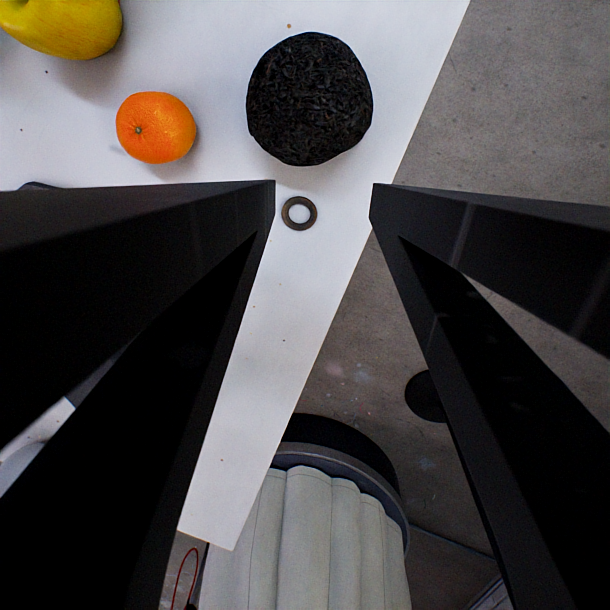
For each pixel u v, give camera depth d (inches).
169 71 10.24
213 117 10.46
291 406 13.36
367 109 7.17
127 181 11.51
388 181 10.28
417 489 52.60
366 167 10.25
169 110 9.06
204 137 10.69
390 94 9.57
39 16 7.73
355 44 9.32
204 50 9.93
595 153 35.63
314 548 36.88
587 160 35.93
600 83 33.76
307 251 11.33
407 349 45.64
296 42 7.41
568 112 34.88
